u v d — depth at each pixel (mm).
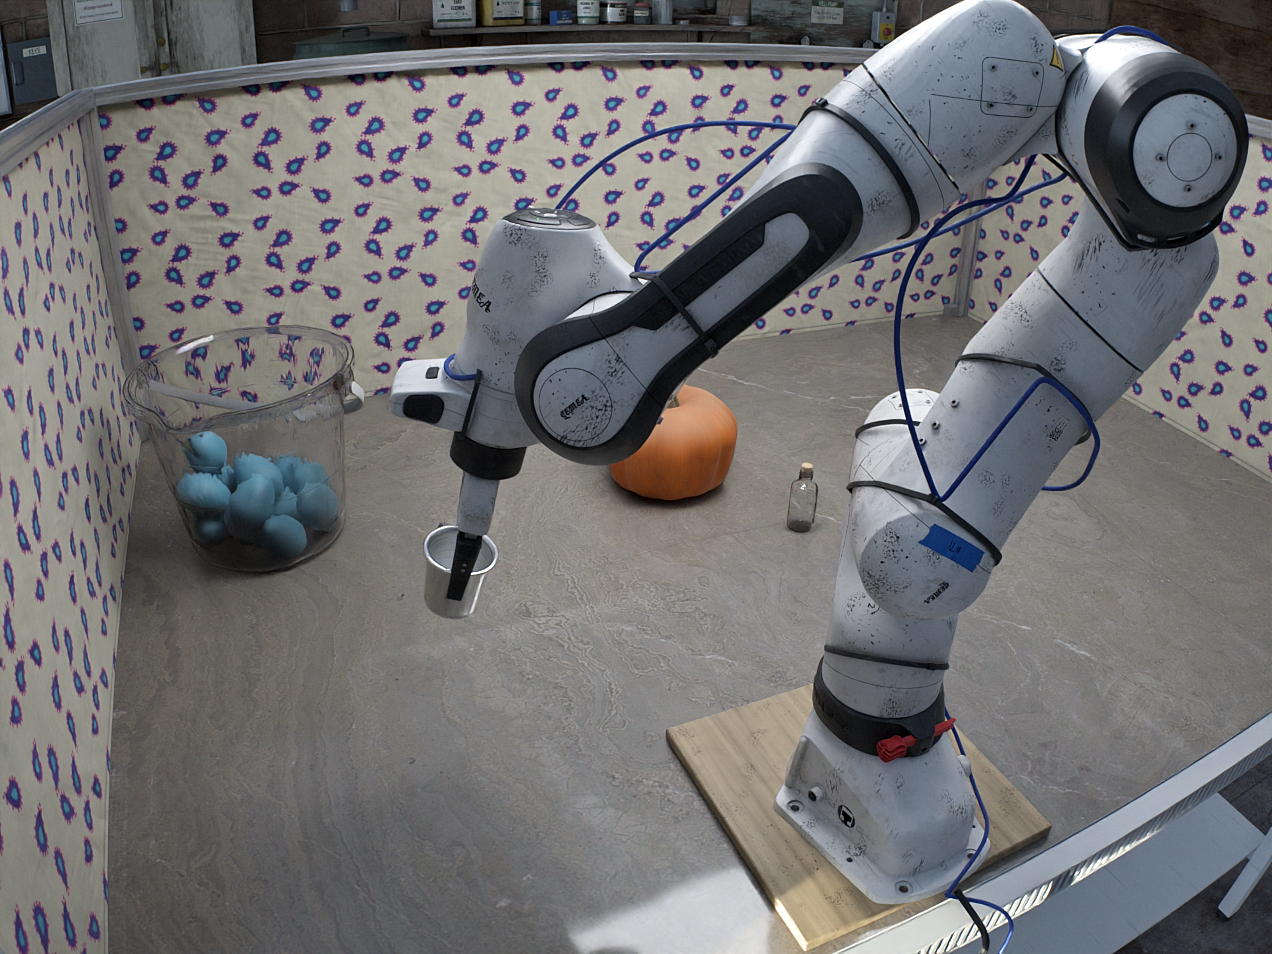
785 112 1765
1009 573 1222
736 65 1680
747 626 1124
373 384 1698
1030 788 880
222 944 706
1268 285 1388
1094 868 829
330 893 767
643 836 841
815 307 2015
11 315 813
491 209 1632
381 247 1585
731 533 1309
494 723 971
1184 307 559
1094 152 489
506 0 3714
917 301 2123
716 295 551
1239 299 1453
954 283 2144
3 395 756
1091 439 1591
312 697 995
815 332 2031
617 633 1110
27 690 674
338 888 772
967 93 509
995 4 503
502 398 690
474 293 675
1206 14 5342
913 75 519
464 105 1525
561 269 649
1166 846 1518
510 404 693
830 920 738
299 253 1531
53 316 996
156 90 1286
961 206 571
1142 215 490
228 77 1328
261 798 860
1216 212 480
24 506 773
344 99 1440
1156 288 551
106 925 701
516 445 715
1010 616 1138
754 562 1246
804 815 833
